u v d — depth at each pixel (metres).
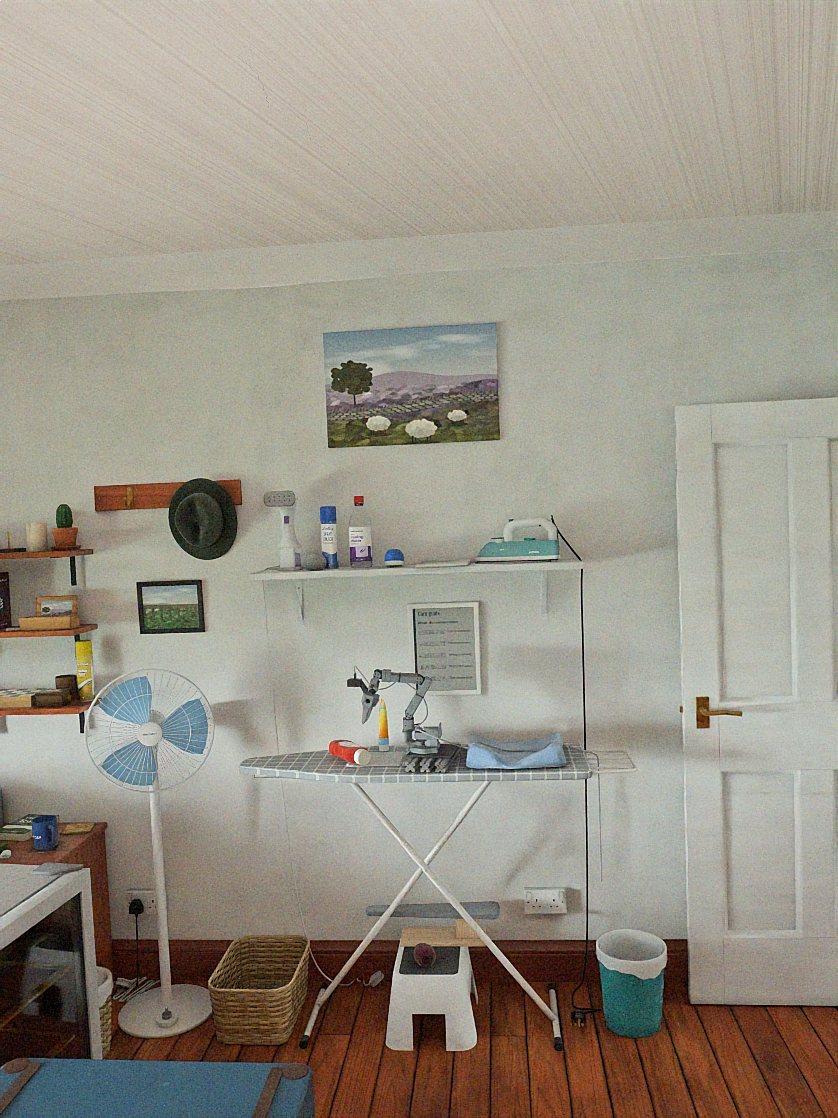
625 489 3.074
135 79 1.715
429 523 3.134
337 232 2.687
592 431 3.073
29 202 2.328
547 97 1.864
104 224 2.525
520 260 3.016
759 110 1.959
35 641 3.274
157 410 3.195
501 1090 2.567
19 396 3.235
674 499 3.062
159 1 1.461
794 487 2.844
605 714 3.116
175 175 2.196
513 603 3.124
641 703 3.104
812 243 2.934
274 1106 1.479
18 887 2.031
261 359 3.155
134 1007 3.050
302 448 3.159
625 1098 2.507
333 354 3.113
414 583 3.149
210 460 3.188
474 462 3.112
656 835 3.122
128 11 1.485
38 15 1.483
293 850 3.231
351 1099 2.554
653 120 1.993
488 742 3.022
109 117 1.869
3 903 1.945
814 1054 2.666
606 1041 2.786
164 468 3.203
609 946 2.954
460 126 1.988
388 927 3.216
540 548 2.941
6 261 2.822
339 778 2.770
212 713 3.029
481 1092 2.563
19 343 3.225
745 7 1.547
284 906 3.244
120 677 2.944
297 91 1.794
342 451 3.147
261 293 3.144
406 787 3.186
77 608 3.170
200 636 3.222
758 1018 2.872
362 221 2.597
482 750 2.754
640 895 3.136
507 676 3.138
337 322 3.127
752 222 2.737
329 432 3.128
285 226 2.612
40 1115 1.474
